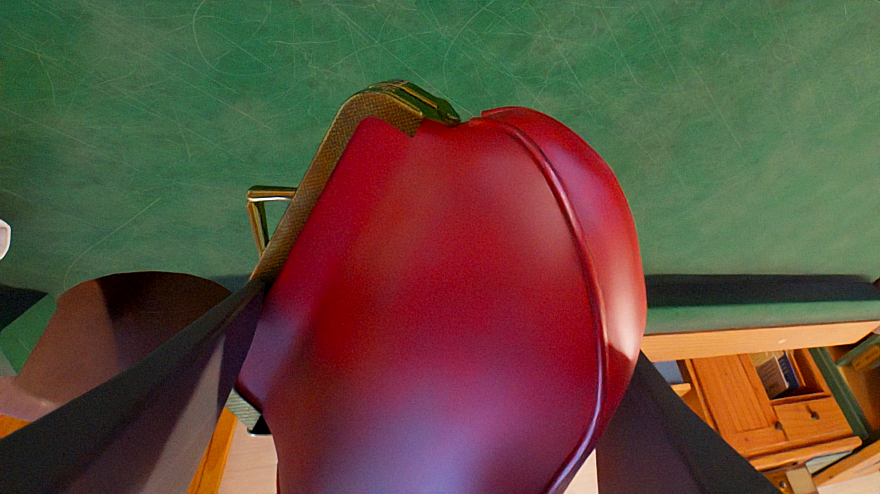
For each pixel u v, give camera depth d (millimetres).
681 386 2082
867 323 694
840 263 665
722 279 605
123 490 58
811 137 461
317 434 80
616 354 73
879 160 518
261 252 93
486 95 333
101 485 54
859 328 699
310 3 264
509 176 76
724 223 521
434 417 72
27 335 327
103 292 417
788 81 402
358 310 81
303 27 271
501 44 311
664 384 82
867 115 461
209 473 988
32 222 307
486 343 71
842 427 2256
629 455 80
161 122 286
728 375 2233
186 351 70
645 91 368
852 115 455
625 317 75
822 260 644
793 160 478
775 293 618
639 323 77
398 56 298
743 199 500
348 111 87
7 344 312
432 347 73
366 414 76
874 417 2338
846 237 618
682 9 329
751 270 610
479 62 315
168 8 248
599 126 380
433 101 90
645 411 78
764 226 547
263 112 299
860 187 545
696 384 2148
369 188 88
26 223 306
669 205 473
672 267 554
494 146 79
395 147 87
